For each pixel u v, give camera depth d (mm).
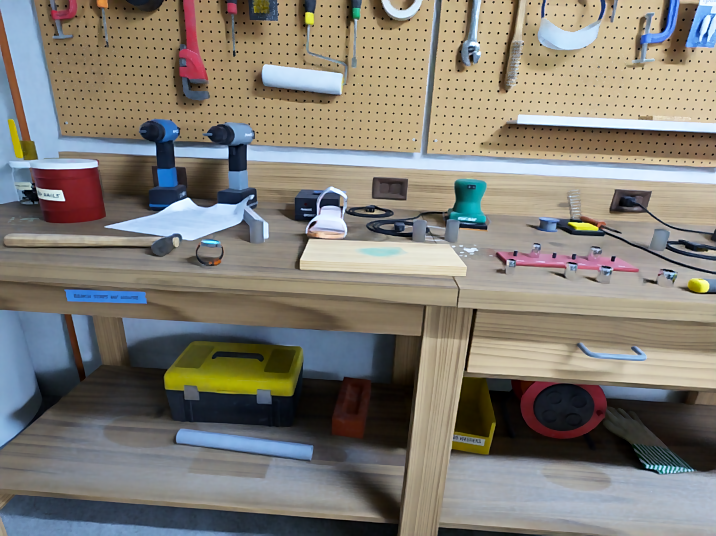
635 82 1117
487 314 696
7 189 1338
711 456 1166
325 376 1536
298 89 1130
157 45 1142
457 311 697
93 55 1160
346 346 1485
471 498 995
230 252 750
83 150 1280
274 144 1222
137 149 1271
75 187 887
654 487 1052
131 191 1274
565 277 697
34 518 1130
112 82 1183
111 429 1161
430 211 1235
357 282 634
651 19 1063
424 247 777
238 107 1190
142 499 952
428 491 845
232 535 1109
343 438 1168
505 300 631
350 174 1223
